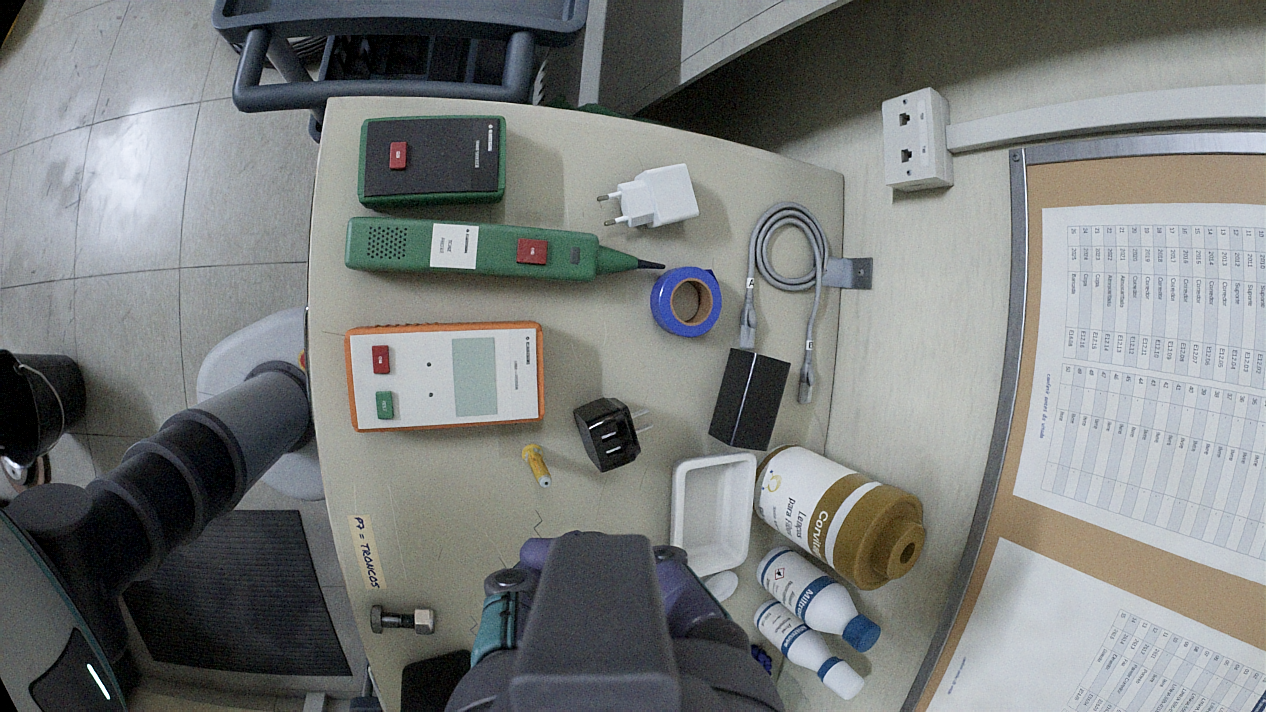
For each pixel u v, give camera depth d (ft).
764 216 1.268
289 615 3.131
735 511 1.343
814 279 1.370
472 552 1.089
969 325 1.019
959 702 0.871
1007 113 0.799
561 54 2.484
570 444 1.157
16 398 1.329
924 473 1.147
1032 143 0.784
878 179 1.271
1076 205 0.686
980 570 0.909
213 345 2.682
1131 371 0.596
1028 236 0.809
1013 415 0.869
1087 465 0.682
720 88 2.095
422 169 0.839
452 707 0.177
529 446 1.107
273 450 1.800
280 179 2.741
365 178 0.792
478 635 0.262
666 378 1.238
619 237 1.128
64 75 1.263
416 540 1.026
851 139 1.355
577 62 2.227
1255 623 0.229
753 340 1.309
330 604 3.320
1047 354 0.787
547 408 1.120
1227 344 0.389
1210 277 0.415
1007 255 0.899
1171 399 0.508
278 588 3.073
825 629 1.193
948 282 1.073
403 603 1.026
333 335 0.889
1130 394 0.597
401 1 0.872
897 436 1.247
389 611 1.012
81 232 1.839
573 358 1.128
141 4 1.568
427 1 0.901
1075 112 0.633
